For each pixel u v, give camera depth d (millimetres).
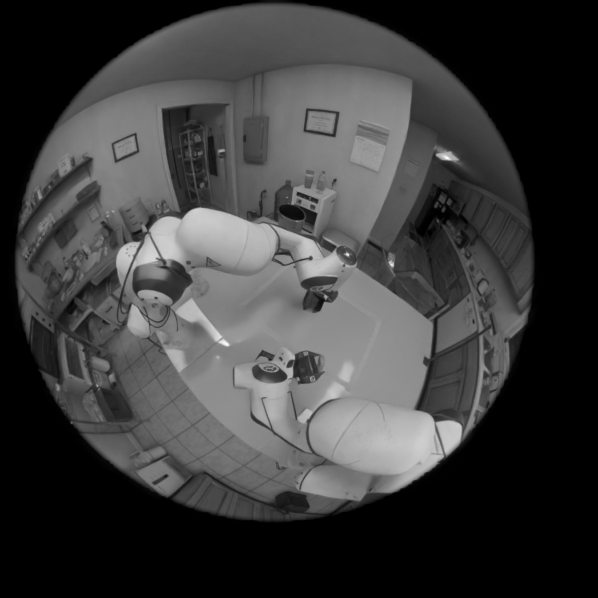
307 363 377
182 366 523
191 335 619
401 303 836
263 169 1751
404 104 369
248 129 1344
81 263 621
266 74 754
